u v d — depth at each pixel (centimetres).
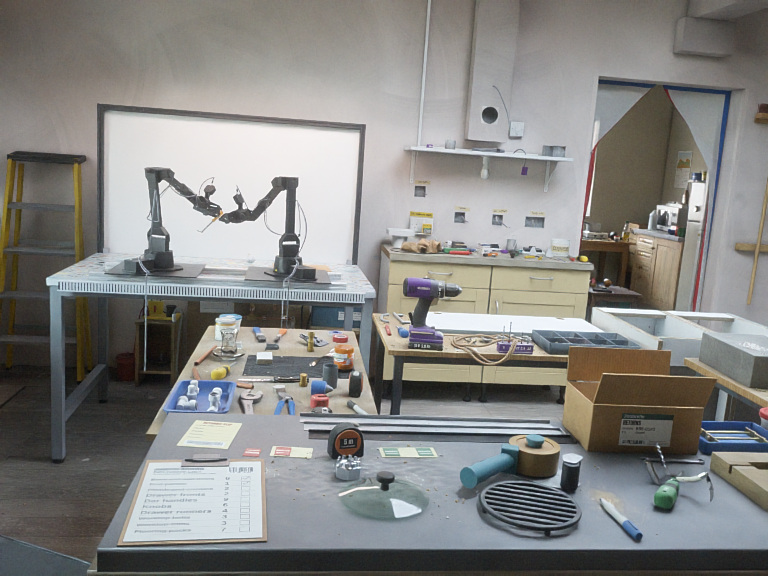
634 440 159.5
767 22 458.5
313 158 391.4
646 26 450.2
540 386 481.6
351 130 391.6
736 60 460.6
